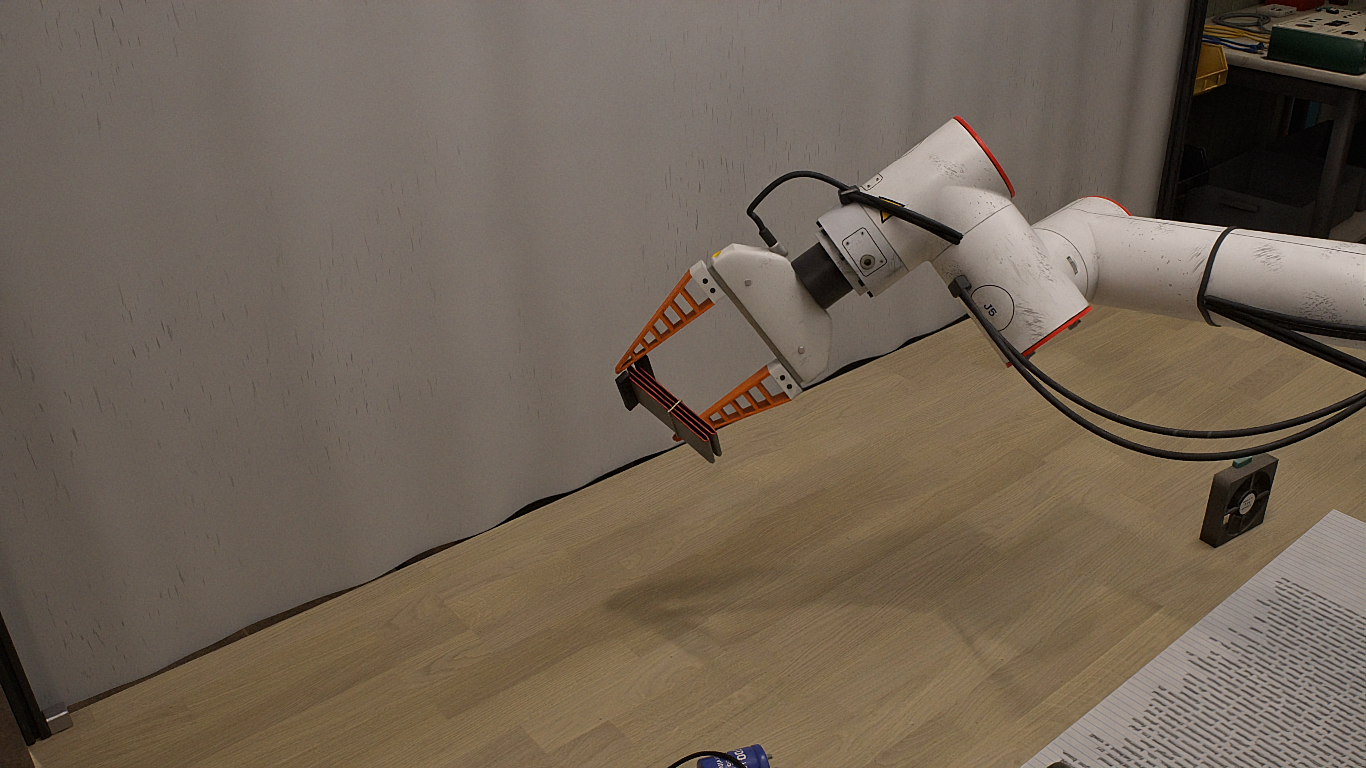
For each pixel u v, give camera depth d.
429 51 1.005
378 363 1.088
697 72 1.202
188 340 0.966
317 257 1.004
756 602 1.121
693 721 0.983
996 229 0.874
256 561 1.086
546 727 0.981
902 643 1.063
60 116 0.837
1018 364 0.825
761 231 0.924
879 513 1.247
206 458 1.016
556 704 1.005
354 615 1.118
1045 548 1.183
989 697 0.998
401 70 0.995
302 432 1.061
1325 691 0.986
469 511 1.215
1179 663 1.025
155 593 1.026
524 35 1.057
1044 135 1.630
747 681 1.025
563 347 1.218
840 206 0.917
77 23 0.825
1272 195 3.141
